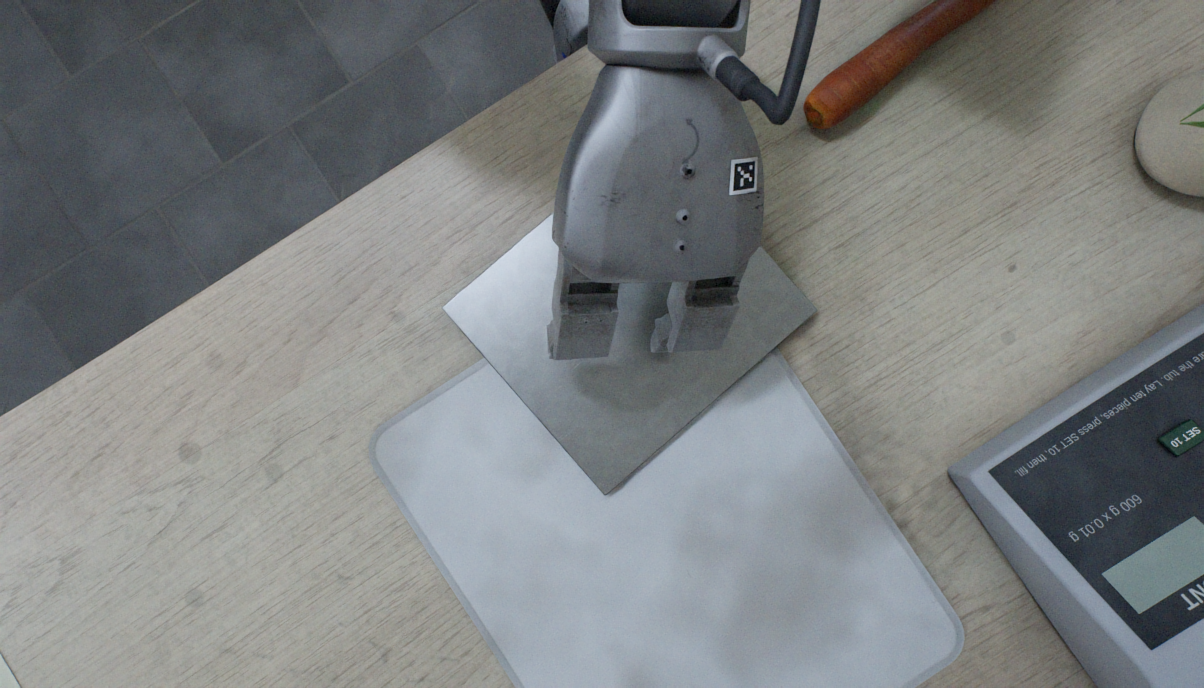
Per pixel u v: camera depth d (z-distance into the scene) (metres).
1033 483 0.369
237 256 1.314
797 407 0.406
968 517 0.406
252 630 0.402
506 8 1.333
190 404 0.407
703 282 0.313
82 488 0.405
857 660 0.400
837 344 0.409
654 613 0.401
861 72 0.387
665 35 0.230
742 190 0.265
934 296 0.411
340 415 0.407
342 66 1.330
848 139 0.414
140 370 0.408
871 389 0.409
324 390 0.407
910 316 0.410
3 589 0.403
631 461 0.397
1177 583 0.343
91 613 0.402
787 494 0.404
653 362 0.399
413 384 0.408
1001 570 0.405
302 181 1.320
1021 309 0.411
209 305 0.409
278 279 0.410
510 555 0.402
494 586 0.401
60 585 0.403
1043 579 0.371
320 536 0.404
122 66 1.327
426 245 0.411
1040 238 0.412
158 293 1.312
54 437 0.406
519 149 0.413
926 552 0.405
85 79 1.326
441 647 0.402
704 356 0.399
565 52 0.660
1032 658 0.403
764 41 0.416
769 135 0.414
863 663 0.400
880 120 0.414
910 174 0.413
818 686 0.400
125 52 1.328
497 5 1.333
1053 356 0.410
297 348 0.408
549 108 0.414
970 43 0.416
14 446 0.406
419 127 1.325
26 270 1.312
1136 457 0.365
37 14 1.331
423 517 0.403
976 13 0.402
